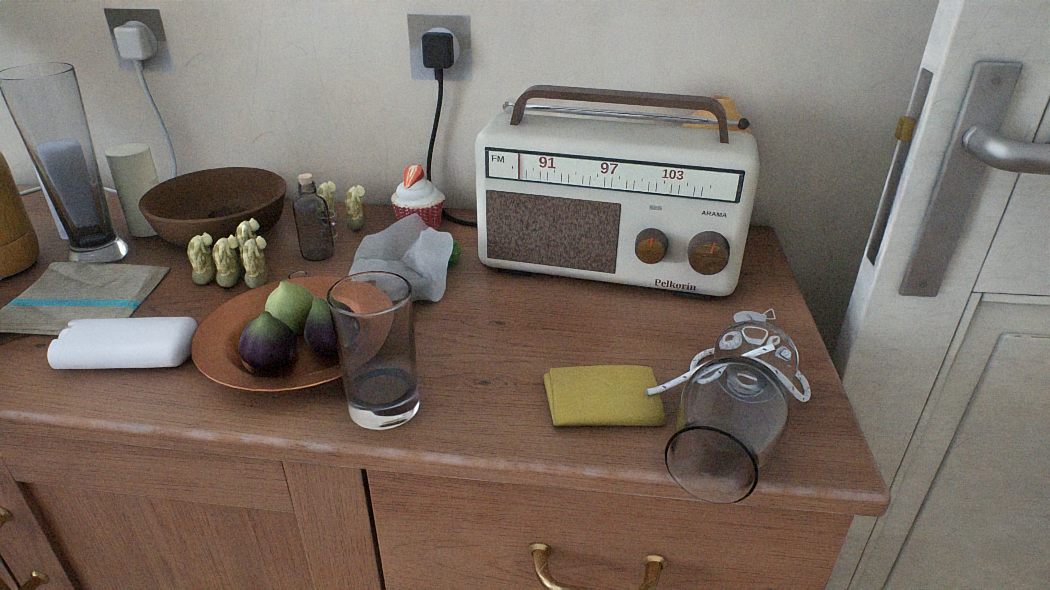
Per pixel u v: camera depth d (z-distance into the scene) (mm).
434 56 814
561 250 737
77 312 696
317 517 607
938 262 653
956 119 588
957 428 773
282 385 572
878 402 755
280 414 573
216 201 891
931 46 584
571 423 554
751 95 817
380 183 937
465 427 561
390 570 635
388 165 922
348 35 837
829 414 578
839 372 751
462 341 666
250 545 655
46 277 753
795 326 692
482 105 863
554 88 697
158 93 906
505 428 561
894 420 767
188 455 585
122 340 611
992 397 741
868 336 711
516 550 598
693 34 789
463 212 922
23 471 626
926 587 915
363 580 649
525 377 618
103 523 666
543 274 779
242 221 776
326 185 863
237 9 836
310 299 660
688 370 629
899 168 632
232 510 630
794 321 700
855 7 753
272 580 681
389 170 925
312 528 616
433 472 541
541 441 548
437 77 831
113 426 562
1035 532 844
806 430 561
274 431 555
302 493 592
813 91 806
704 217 680
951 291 675
